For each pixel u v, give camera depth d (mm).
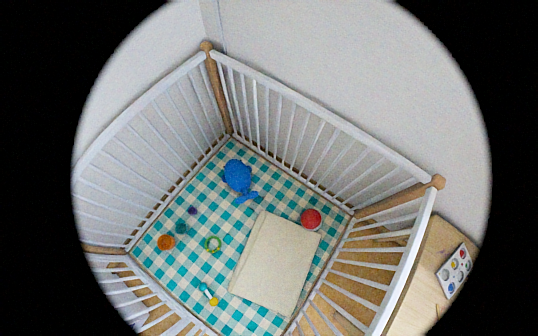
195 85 728
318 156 902
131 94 557
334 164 791
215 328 813
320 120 699
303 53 513
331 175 972
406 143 545
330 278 1014
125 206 807
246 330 822
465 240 635
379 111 519
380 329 382
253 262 920
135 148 696
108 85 465
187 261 913
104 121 520
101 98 467
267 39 539
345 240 979
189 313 838
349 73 482
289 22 456
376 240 1082
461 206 579
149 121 639
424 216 490
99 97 458
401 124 506
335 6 362
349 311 956
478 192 486
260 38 550
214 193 1052
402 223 917
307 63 533
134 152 654
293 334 898
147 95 568
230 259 936
